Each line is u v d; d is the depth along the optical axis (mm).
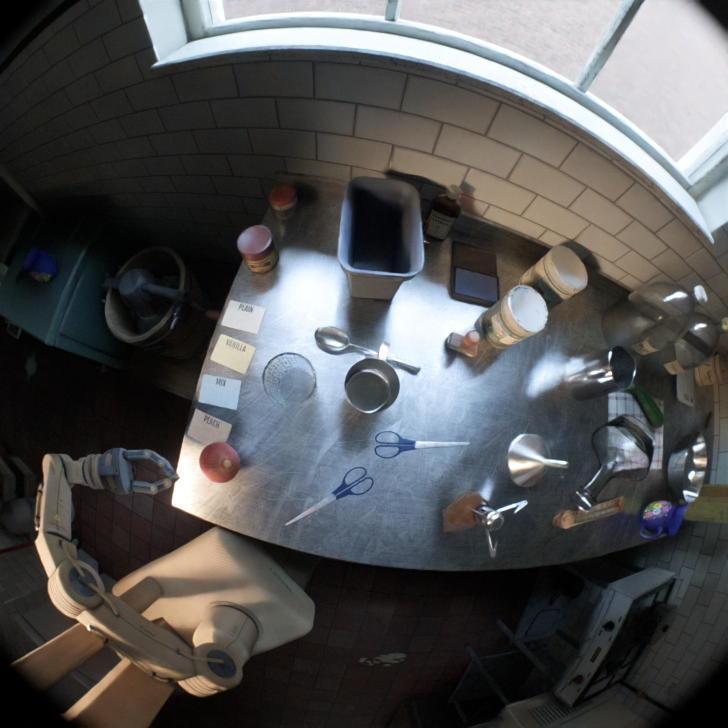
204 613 332
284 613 368
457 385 526
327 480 461
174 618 316
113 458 313
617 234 455
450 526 455
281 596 393
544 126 315
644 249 447
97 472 288
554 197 446
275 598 380
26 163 372
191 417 461
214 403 471
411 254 448
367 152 476
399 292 563
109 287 644
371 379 513
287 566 561
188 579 354
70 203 664
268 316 525
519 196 480
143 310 685
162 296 636
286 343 515
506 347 549
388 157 480
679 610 328
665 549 605
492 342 543
